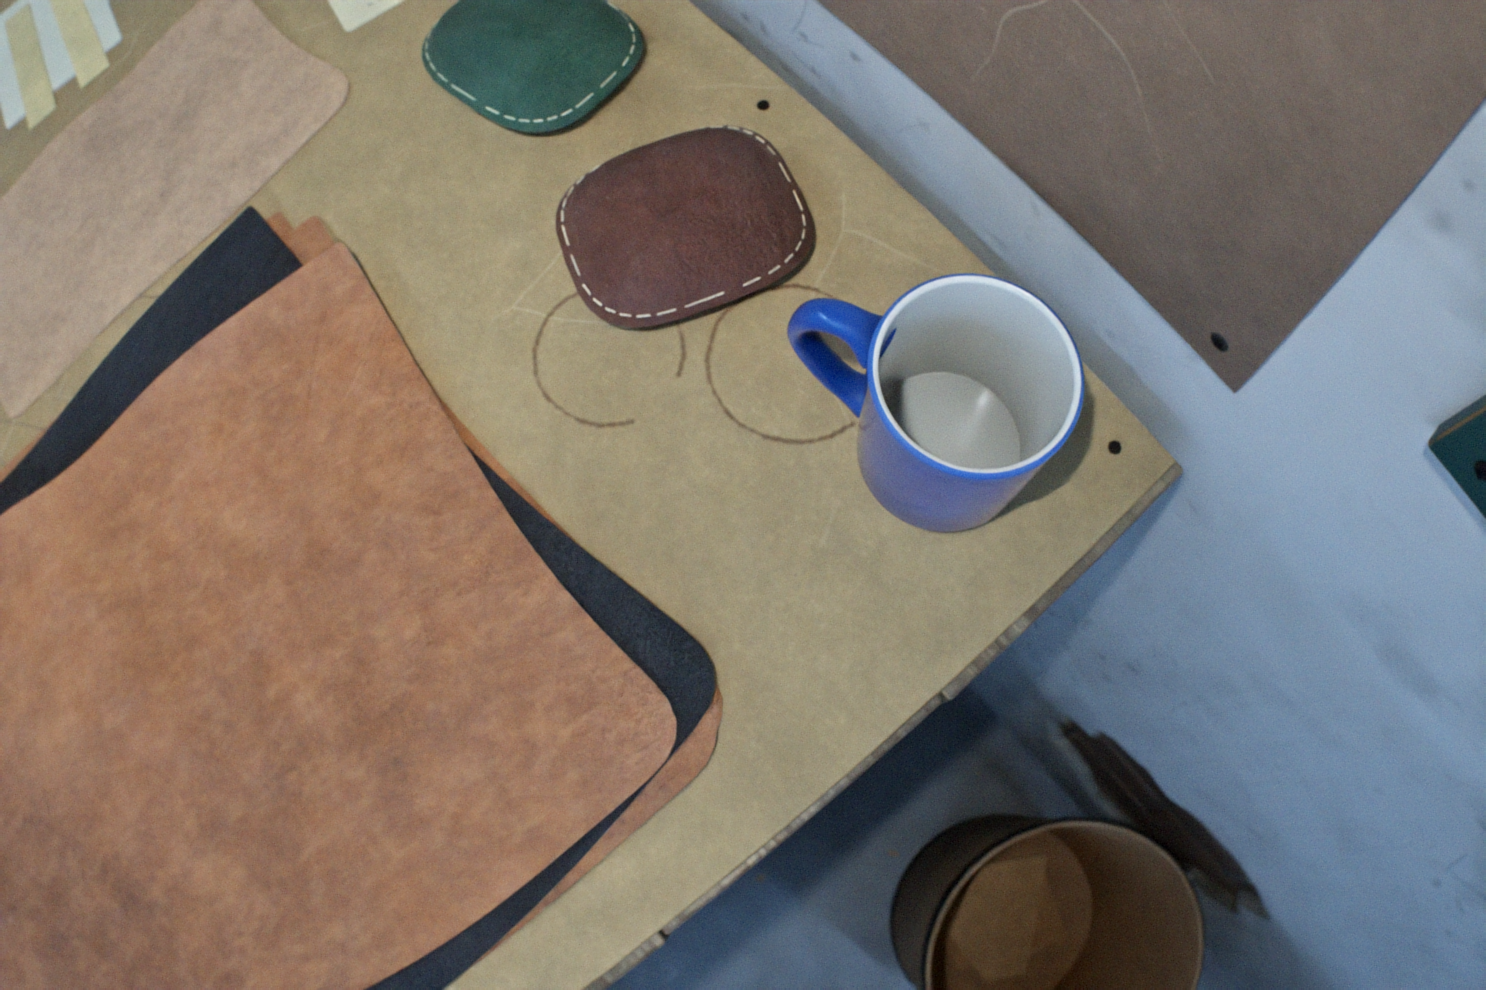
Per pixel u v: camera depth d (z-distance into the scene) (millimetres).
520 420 482
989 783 1269
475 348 493
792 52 552
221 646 446
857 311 400
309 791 427
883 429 383
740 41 592
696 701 438
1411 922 602
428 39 524
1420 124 247
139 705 439
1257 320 378
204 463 471
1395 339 322
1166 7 304
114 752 432
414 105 535
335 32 554
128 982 400
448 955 409
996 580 456
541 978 413
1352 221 298
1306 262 332
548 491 473
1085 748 1108
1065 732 1145
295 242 508
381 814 424
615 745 431
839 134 520
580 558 456
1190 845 1010
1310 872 718
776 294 496
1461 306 283
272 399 479
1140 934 1031
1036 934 1201
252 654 445
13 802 425
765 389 483
